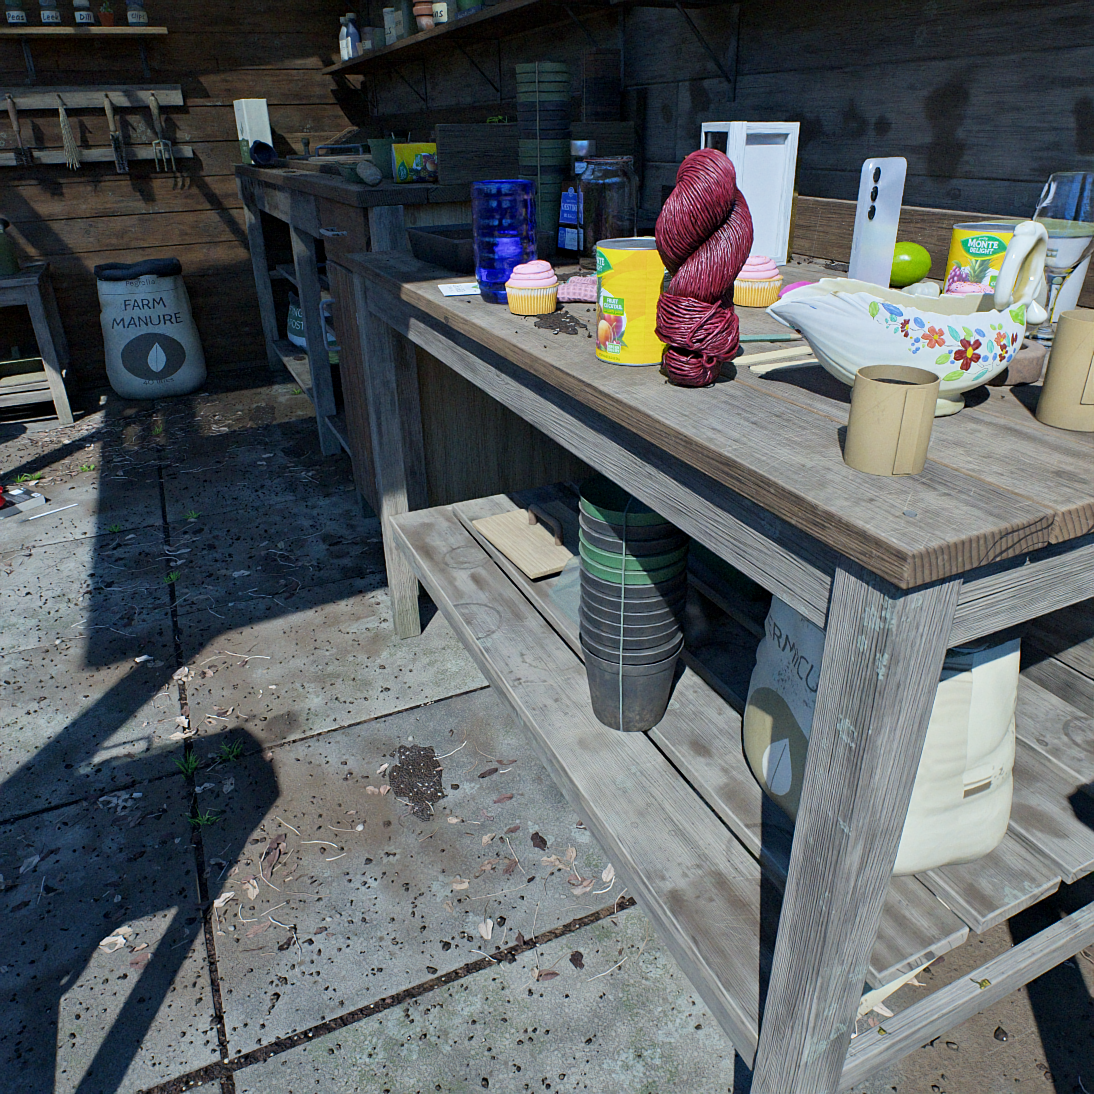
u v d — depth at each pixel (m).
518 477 2.009
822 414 0.619
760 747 0.915
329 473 2.688
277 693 1.637
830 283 0.632
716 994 0.749
